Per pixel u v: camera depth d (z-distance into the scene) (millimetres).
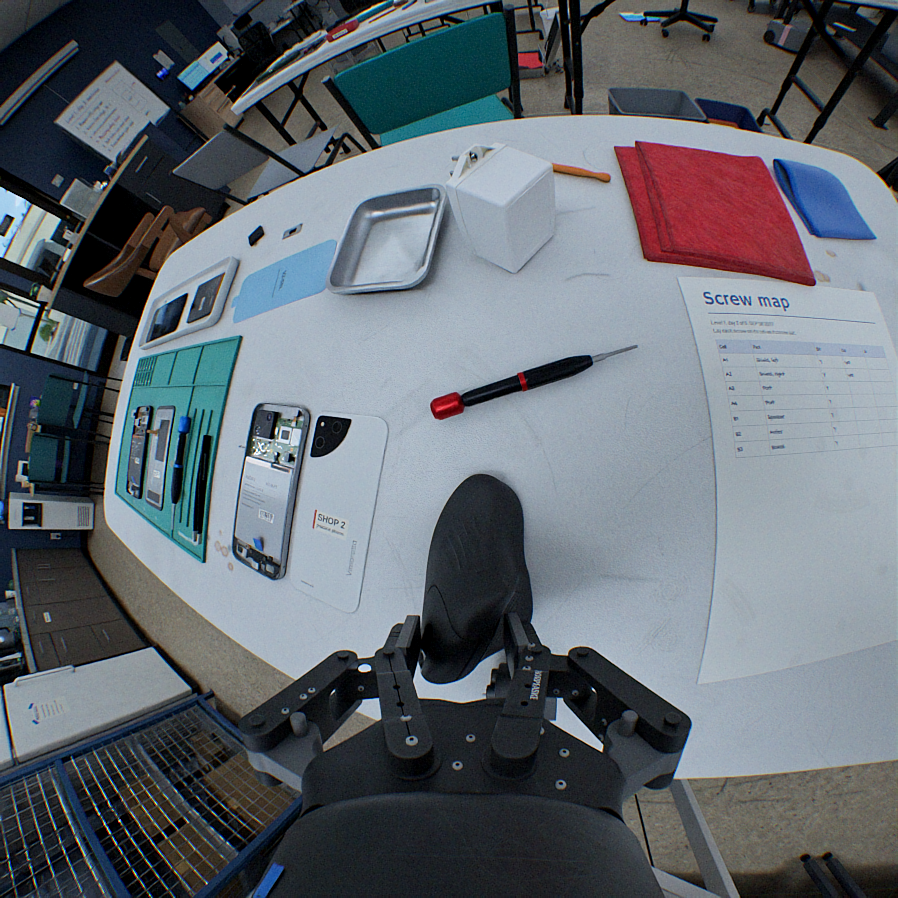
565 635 159
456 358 213
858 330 96
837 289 105
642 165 170
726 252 141
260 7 1803
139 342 425
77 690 762
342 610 213
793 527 112
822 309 112
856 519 89
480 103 617
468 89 405
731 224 139
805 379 118
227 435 291
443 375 214
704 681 117
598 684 78
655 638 138
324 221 295
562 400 183
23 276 1397
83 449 2318
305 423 244
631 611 147
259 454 263
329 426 239
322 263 280
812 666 84
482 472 195
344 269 255
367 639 204
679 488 149
